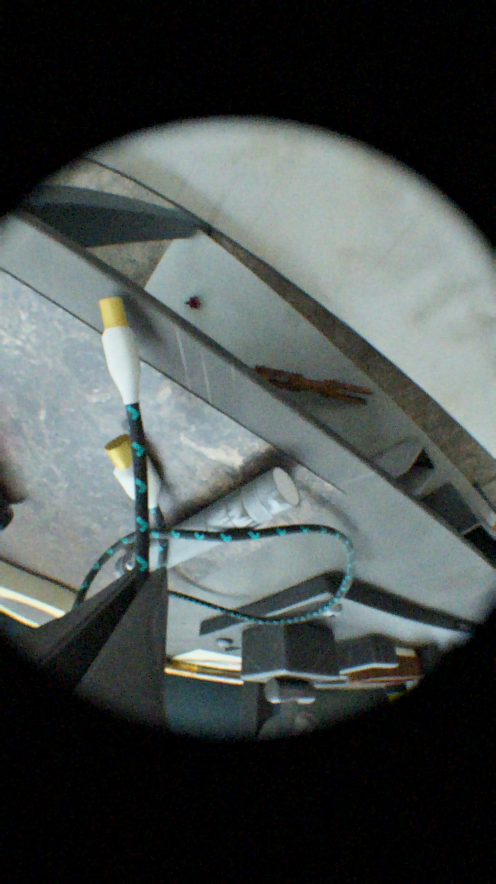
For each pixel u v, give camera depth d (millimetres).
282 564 166
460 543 148
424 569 167
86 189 204
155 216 313
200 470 118
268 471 108
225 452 111
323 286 139
